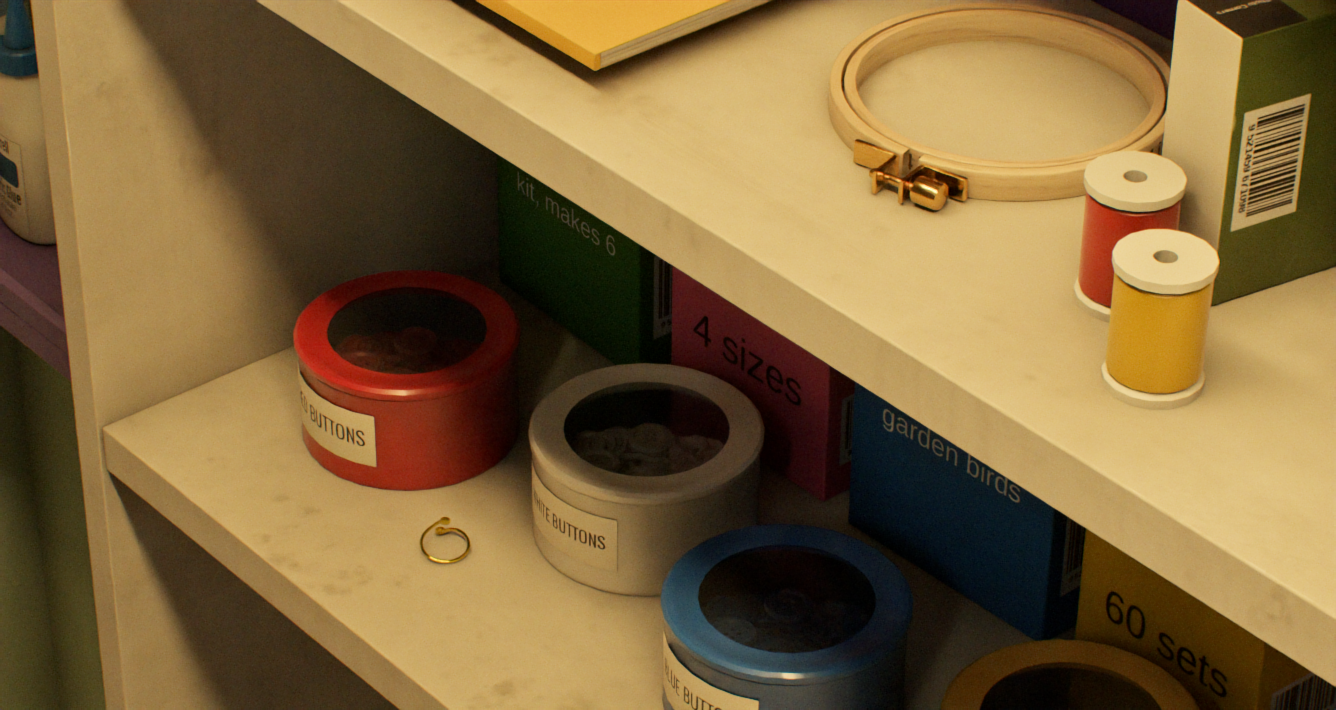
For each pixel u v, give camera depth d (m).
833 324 1.014
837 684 1.238
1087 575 1.286
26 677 2.280
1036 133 1.094
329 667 1.600
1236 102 0.973
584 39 1.109
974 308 1.010
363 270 1.499
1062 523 1.296
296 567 1.361
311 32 1.186
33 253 1.884
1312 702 1.257
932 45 1.140
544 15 1.122
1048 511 1.290
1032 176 1.055
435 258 1.525
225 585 1.530
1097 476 0.946
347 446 1.399
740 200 1.059
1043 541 1.299
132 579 1.491
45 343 1.819
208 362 1.463
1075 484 0.954
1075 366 0.986
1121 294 0.957
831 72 1.106
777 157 1.081
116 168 1.383
